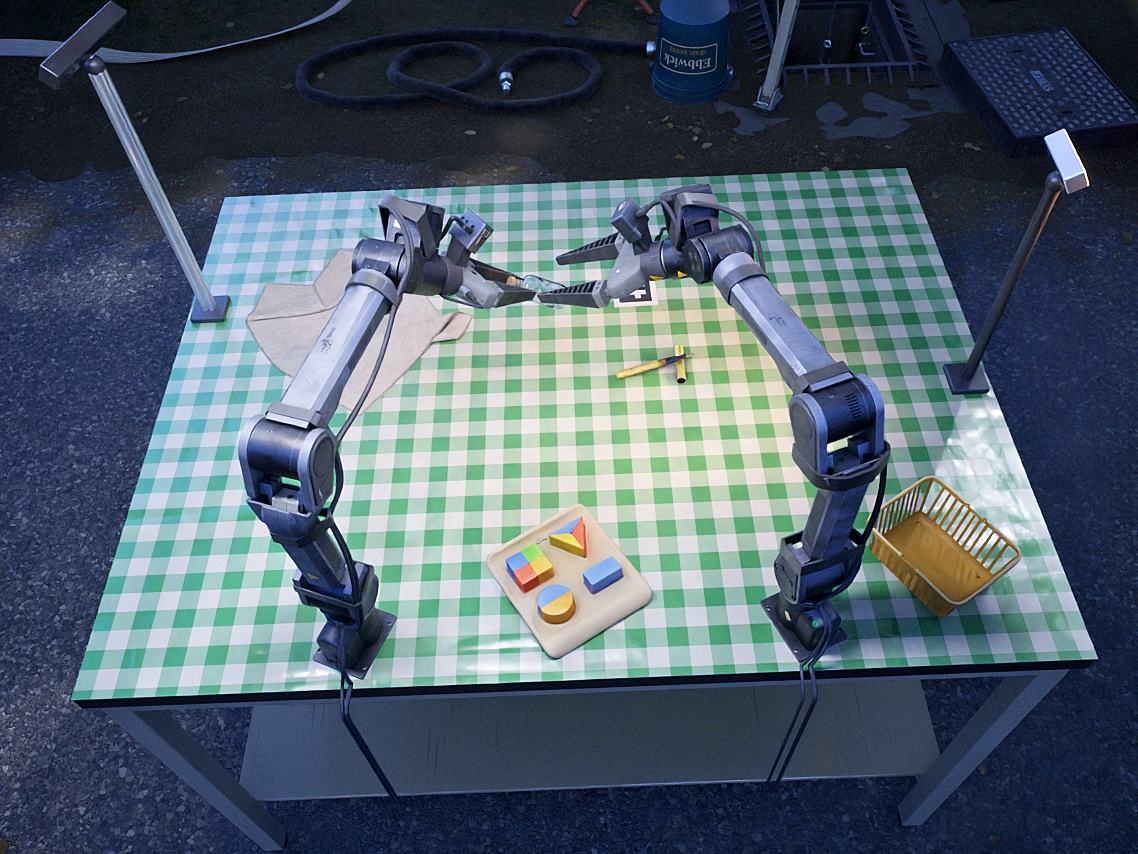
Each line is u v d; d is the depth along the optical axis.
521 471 1.482
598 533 1.395
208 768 1.596
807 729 1.867
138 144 1.437
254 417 1.004
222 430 1.550
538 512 1.435
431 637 1.314
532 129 3.491
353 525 1.430
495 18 3.977
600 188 1.901
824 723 1.874
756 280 1.121
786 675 1.280
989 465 1.462
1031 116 3.305
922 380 1.570
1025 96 3.377
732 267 1.131
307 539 1.049
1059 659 1.267
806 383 1.011
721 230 1.170
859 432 1.053
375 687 1.272
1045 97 3.371
